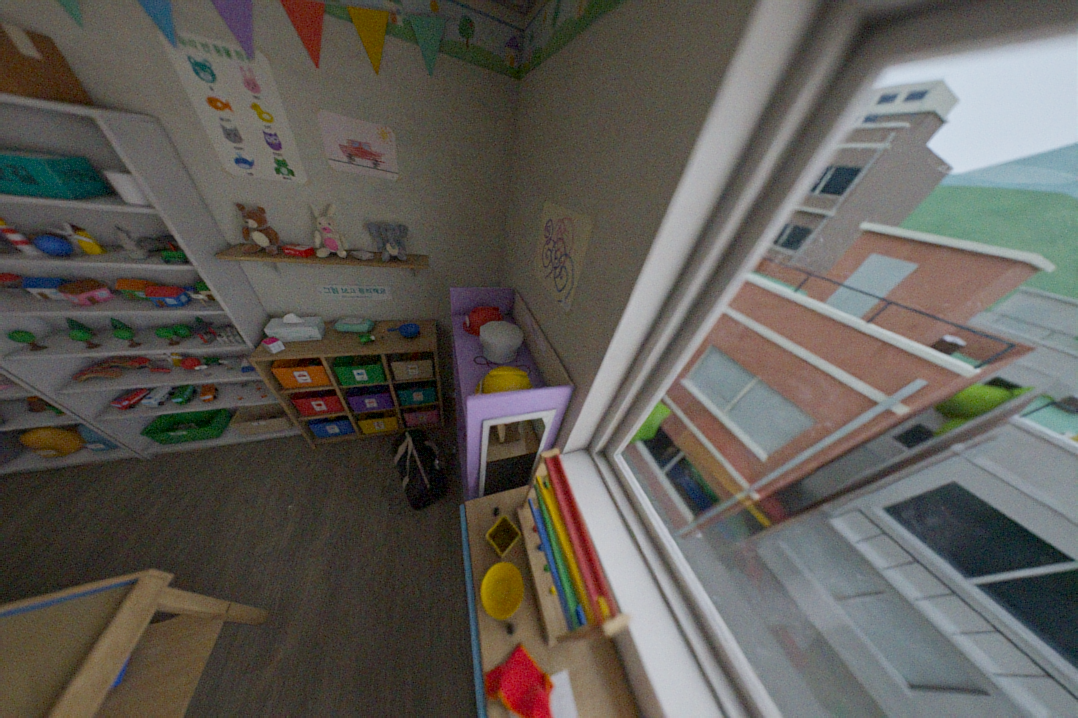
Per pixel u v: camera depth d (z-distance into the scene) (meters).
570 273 0.824
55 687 0.538
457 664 1.108
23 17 0.706
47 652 0.568
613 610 0.488
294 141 1.042
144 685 0.763
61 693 0.533
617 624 0.446
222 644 1.029
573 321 0.831
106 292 1.067
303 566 1.264
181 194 0.958
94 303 1.040
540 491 0.750
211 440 1.582
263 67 0.900
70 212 0.950
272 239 1.137
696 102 0.394
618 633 0.704
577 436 0.934
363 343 1.427
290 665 1.021
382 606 1.207
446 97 1.106
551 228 0.934
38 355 1.035
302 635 1.089
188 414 1.608
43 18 0.716
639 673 0.626
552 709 0.600
